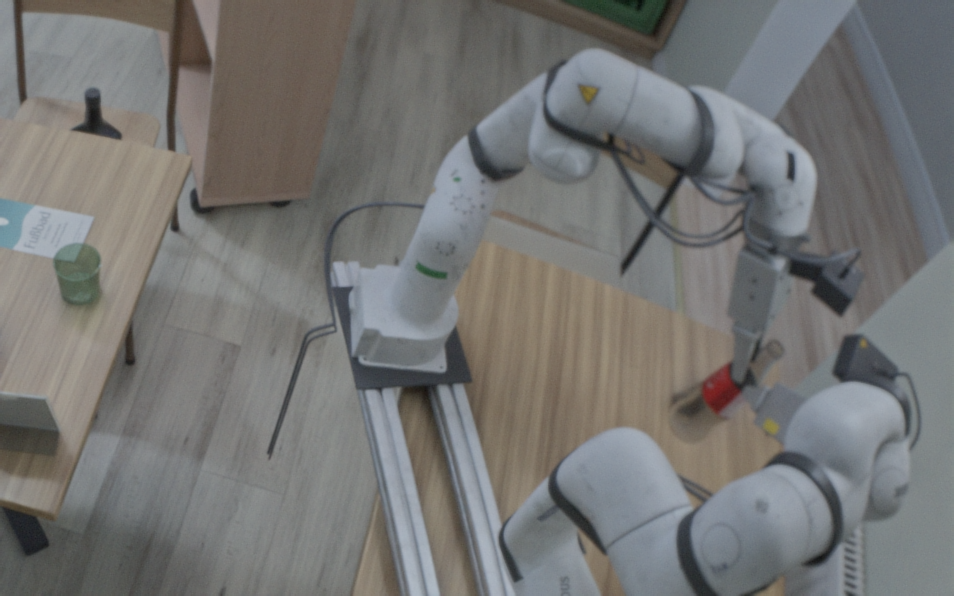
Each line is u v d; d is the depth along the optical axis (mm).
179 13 1596
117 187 1376
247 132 1977
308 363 2103
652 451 599
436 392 1189
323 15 1661
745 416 1219
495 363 1246
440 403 1178
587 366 1248
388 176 2374
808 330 2209
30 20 2667
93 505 1944
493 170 964
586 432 1200
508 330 1271
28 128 1435
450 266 999
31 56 2582
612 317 1289
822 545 508
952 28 2391
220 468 1984
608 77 686
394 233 2283
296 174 2137
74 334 1255
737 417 1218
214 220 2289
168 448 2004
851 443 501
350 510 1944
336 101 2506
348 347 1197
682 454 1187
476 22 2733
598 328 1279
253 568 1886
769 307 740
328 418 2041
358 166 2387
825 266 677
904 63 2631
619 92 687
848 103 2788
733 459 1186
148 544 1907
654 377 1244
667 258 2291
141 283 1295
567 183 810
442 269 1008
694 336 1281
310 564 1891
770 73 1901
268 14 1648
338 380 2085
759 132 695
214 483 1968
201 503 1948
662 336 1278
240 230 2275
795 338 2192
